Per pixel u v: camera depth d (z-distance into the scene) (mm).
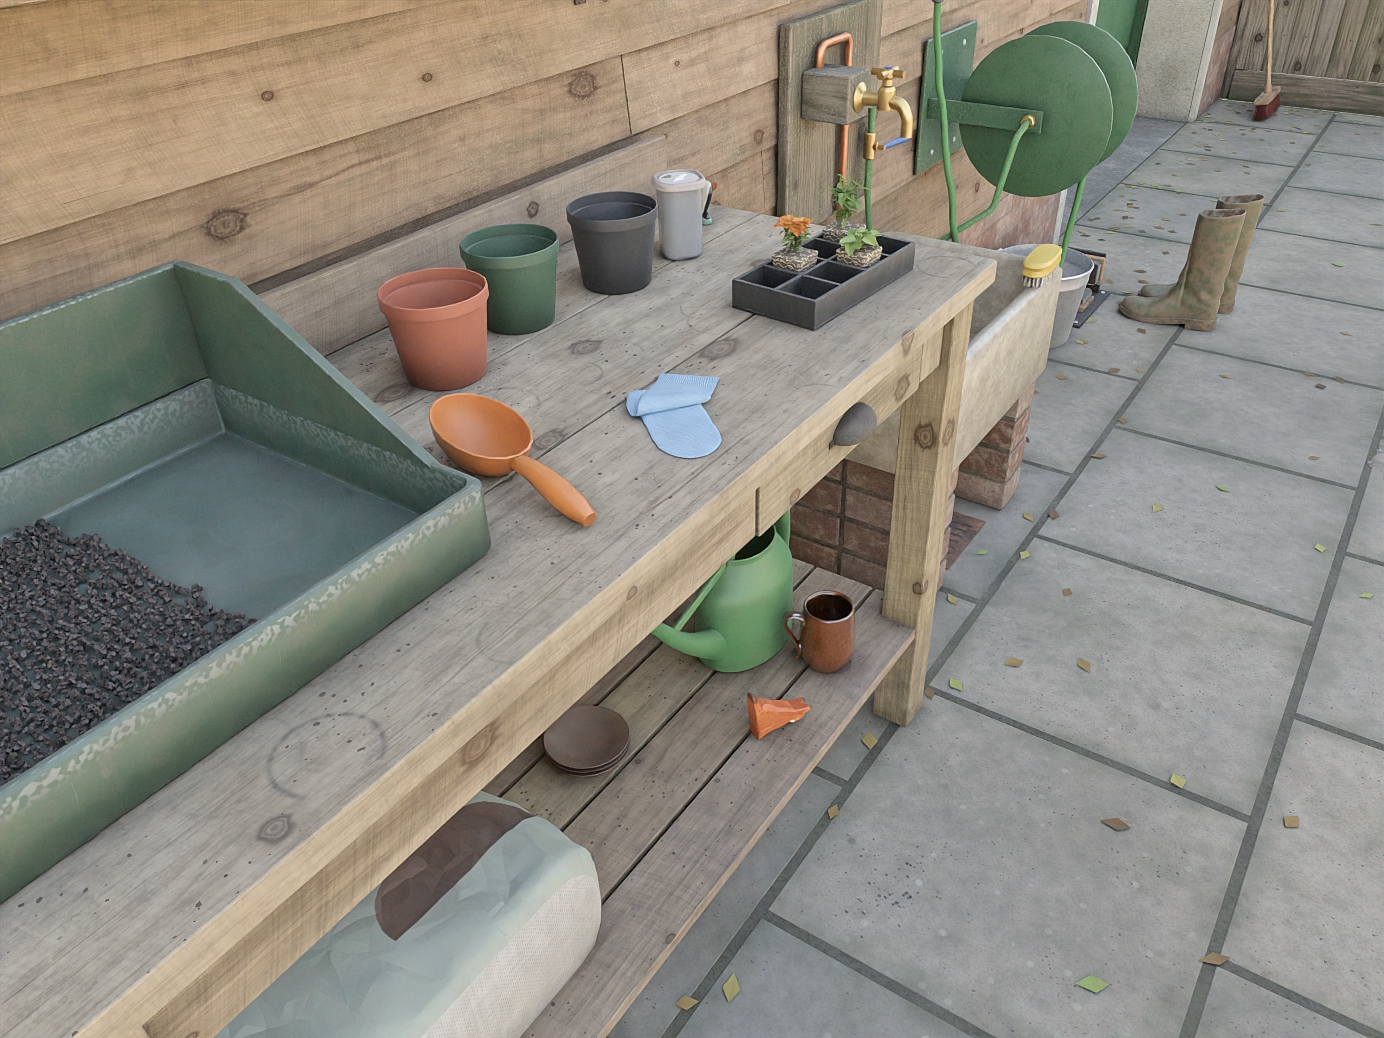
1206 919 1628
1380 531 2440
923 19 2493
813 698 1709
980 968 1571
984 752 1919
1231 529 2462
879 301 1416
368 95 1305
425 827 870
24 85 988
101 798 707
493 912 1179
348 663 852
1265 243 3939
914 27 2490
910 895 1676
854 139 2332
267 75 1192
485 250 1382
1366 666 2076
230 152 1178
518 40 1482
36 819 672
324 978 1117
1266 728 1949
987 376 2067
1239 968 1561
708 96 1884
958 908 1656
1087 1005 1519
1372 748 1902
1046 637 2171
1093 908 1649
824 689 1725
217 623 870
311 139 1256
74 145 1046
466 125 1454
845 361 1272
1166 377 3088
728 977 1570
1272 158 4798
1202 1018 1499
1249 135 5109
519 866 1229
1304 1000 1517
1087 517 2517
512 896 1195
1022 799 1829
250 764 766
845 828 1789
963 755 1915
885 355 1288
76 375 997
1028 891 1678
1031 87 2490
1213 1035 1478
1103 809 1807
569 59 1571
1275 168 4677
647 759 1611
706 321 1378
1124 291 3603
